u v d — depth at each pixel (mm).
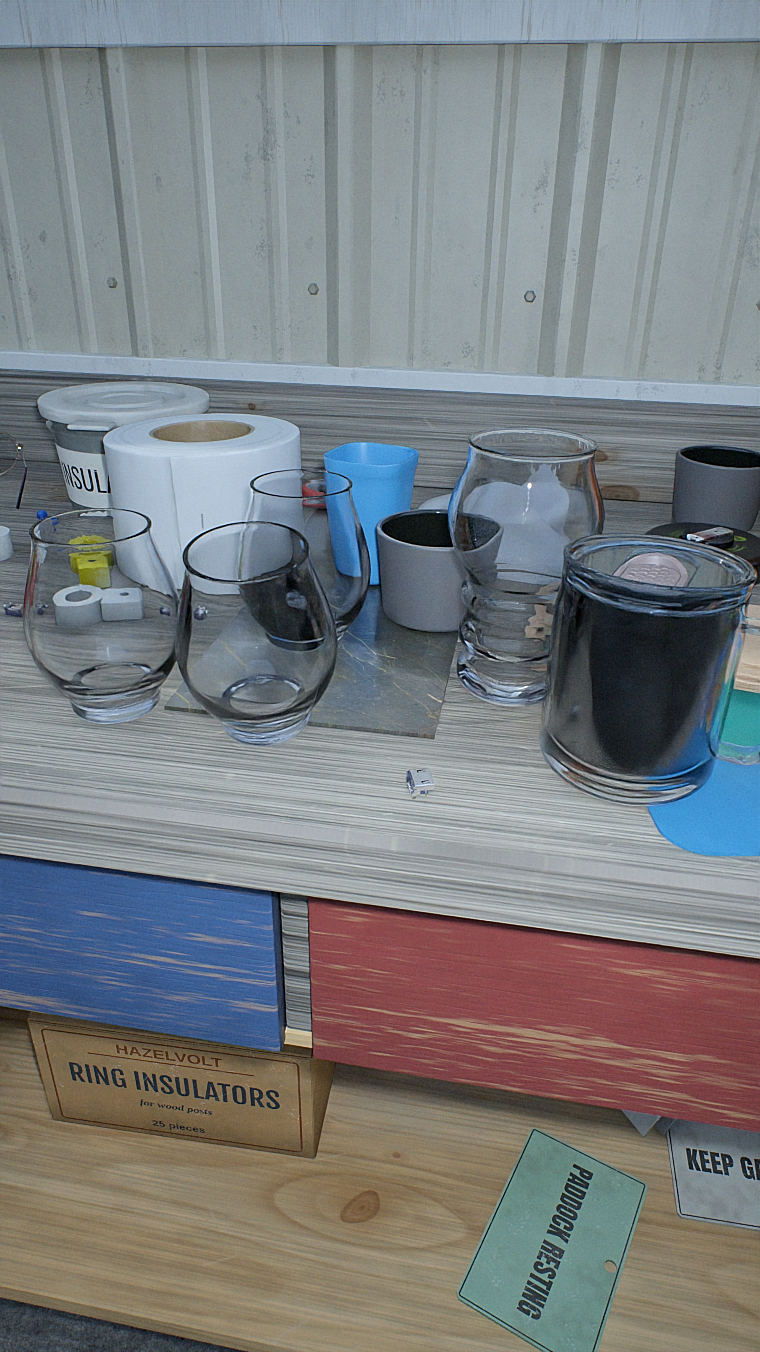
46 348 1011
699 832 424
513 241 876
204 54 848
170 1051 887
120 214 919
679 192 832
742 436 868
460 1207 895
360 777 465
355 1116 983
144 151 891
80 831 450
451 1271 841
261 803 443
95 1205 891
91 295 974
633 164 828
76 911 529
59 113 892
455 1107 995
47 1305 827
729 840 419
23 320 998
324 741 496
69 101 888
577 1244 862
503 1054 521
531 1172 926
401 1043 532
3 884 529
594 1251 857
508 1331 797
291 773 467
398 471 639
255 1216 884
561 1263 846
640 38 764
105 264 956
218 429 737
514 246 878
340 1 790
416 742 497
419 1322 802
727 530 740
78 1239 861
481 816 437
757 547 722
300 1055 863
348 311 916
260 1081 889
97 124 893
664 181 828
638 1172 931
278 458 669
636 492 911
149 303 952
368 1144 954
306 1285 828
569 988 487
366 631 618
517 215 865
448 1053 529
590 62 783
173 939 525
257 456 652
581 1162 937
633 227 852
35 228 951
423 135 845
